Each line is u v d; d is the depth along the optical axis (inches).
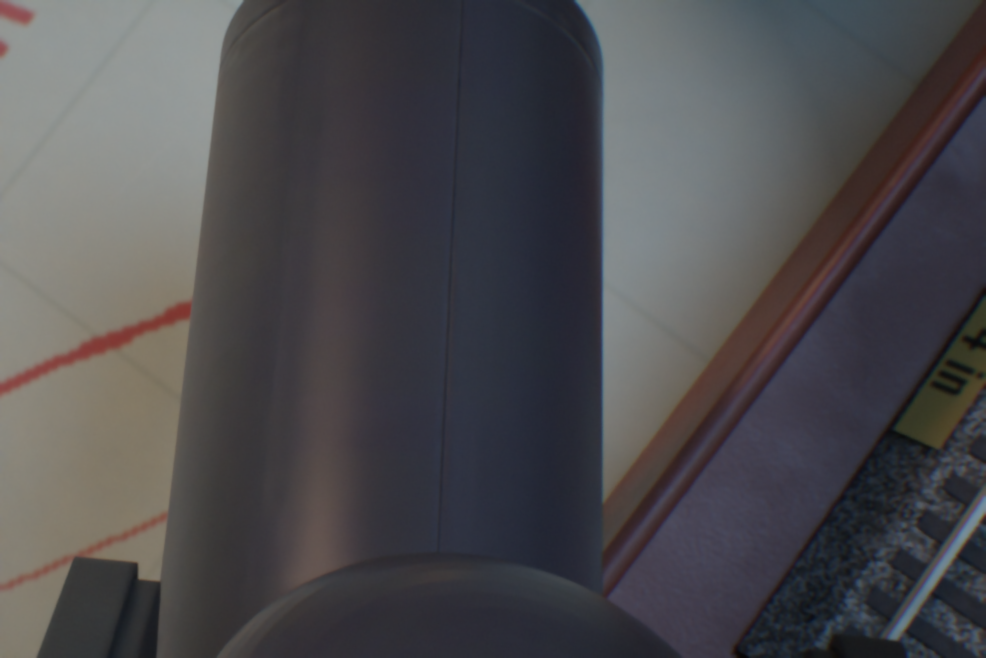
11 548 13.97
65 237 14.11
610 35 14.19
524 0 10.61
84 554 13.97
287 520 9.16
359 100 10.20
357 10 10.49
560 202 10.19
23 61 14.19
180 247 14.10
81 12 14.21
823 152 14.13
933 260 13.92
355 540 9.02
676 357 14.04
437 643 7.62
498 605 7.79
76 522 13.98
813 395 13.86
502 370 9.52
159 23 14.21
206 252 10.44
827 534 13.70
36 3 14.22
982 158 13.97
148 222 14.12
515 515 9.21
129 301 14.08
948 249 13.93
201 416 9.83
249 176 10.33
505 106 10.24
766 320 13.06
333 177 10.01
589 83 10.78
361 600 7.78
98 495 13.99
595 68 10.92
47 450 14.01
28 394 14.04
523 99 10.31
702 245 14.09
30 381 14.05
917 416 13.68
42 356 14.06
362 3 10.50
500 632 7.69
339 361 9.48
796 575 13.69
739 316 14.06
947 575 13.43
